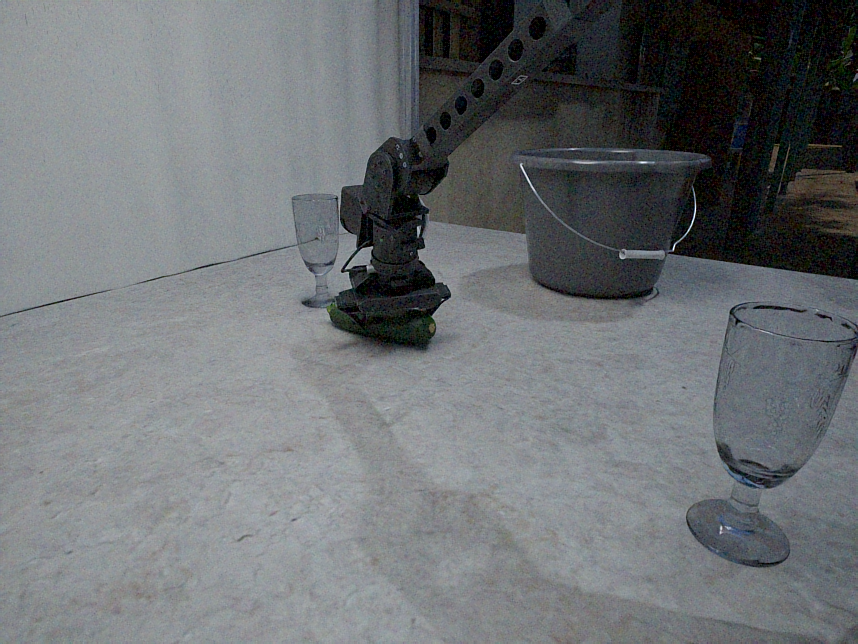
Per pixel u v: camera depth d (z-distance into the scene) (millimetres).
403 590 378
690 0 6918
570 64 5446
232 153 1164
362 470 505
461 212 2137
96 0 901
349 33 1359
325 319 872
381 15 1433
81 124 917
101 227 978
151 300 959
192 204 1123
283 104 1241
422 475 498
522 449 536
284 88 1234
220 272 1127
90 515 448
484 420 587
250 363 719
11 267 884
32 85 855
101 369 702
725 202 7461
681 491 477
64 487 481
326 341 788
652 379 677
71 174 924
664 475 498
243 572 393
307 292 1002
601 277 935
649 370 701
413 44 1496
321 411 604
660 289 1021
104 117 947
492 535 427
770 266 4373
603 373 693
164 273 1102
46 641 341
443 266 1172
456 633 347
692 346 773
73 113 905
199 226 1147
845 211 6808
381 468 508
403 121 1562
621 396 637
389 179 621
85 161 934
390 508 456
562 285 975
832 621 355
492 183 2288
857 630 349
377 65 1460
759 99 4422
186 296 980
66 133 905
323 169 1389
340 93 1371
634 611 362
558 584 383
